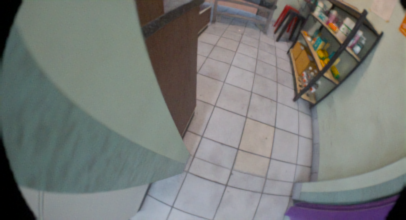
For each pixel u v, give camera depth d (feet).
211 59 4.694
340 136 2.078
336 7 2.473
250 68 4.672
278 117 3.604
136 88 0.355
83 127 0.182
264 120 3.501
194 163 2.690
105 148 0.265
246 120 3.448
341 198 0.879
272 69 4.843
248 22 7.456
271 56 5.390
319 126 3.136
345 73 2.351
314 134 3.253
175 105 1.697
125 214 1.183
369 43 1.224
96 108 0.216
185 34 1.182
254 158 2.871
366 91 1.448
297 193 2.146
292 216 1.526
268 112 3.667
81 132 0.176
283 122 3.522
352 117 1.824
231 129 3.261
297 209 1.605
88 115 0.194
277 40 6.344
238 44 5.544
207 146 2.953
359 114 1.594
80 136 0.173
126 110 0.335
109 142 0.281
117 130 0.311
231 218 1.986
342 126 2.118
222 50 5.105
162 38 0.851
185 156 2.043
